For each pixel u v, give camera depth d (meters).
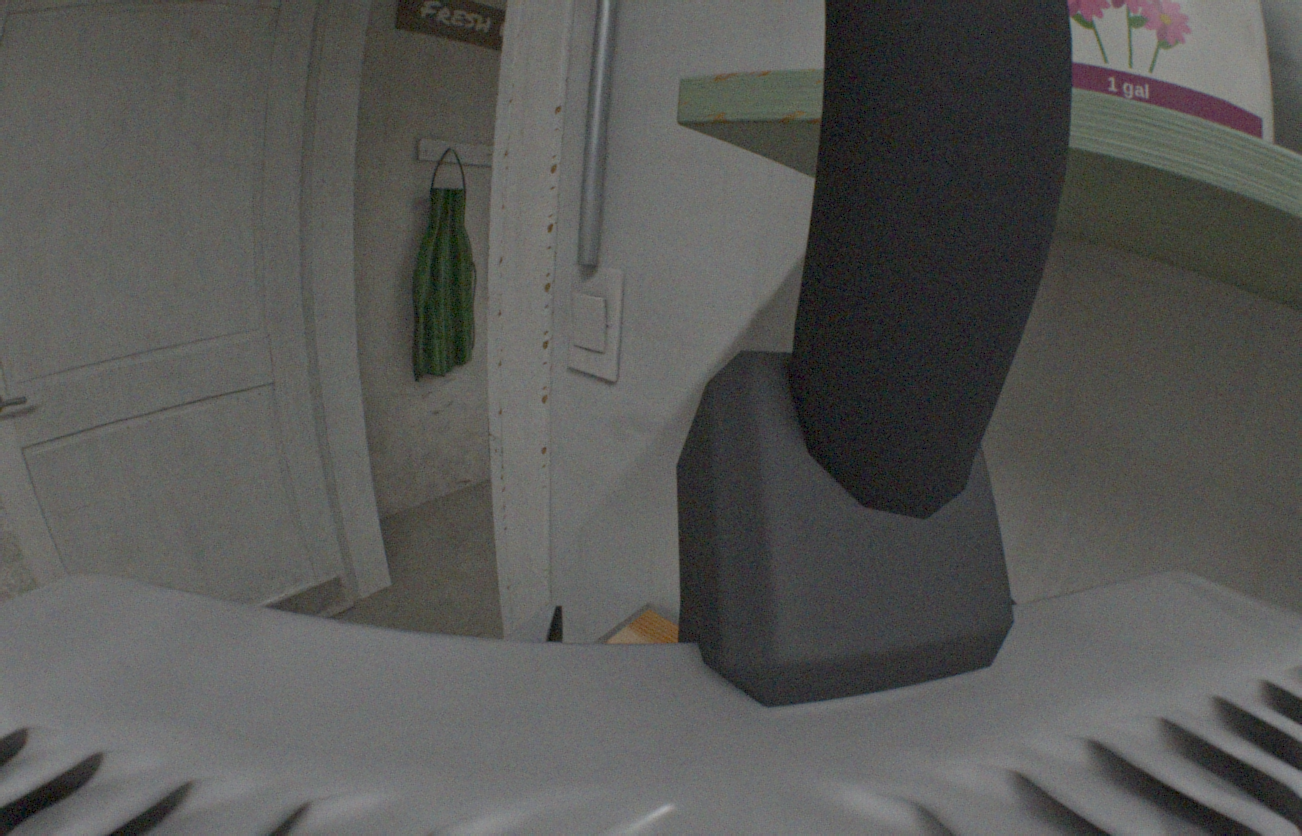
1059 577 0.296
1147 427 0.241
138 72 0.675
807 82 0.137
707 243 0.443
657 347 0.503
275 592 1.338
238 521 1.206
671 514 0.537
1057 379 0.282
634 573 0.594
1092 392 0.266
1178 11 0.084
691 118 0.165
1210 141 0.066
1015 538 0.318
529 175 0.553
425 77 1.743
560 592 0.705
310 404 1.337
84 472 0.802
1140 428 0.245
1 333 0.563
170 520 1.026
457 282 2.118
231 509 1.183
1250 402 0.183
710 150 0.419
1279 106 0.118
